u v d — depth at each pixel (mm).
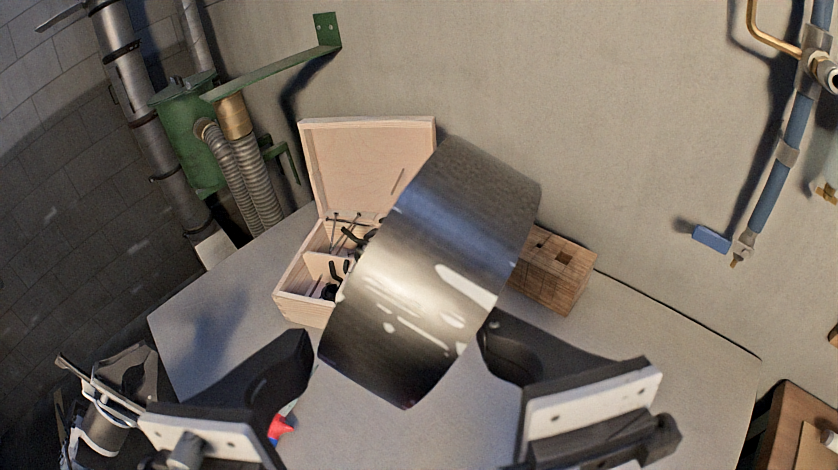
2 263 929
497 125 555
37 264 1116
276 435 379
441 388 429
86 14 910
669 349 403
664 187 395
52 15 771
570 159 489
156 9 1170
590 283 518
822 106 168
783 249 278
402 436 385
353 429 397
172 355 495
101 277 1454
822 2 94
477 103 557
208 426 81
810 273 247
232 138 646
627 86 363
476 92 545
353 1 605
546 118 481
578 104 430
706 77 278
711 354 375
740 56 230
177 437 81
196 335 526
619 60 352
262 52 990
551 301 485
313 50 721
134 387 292
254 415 88
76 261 1310
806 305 261
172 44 1320
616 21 324
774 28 178
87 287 1395
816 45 119
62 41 876
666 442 73
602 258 539
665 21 279
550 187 546
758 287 328
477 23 465
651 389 82
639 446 78
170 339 521
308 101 953
